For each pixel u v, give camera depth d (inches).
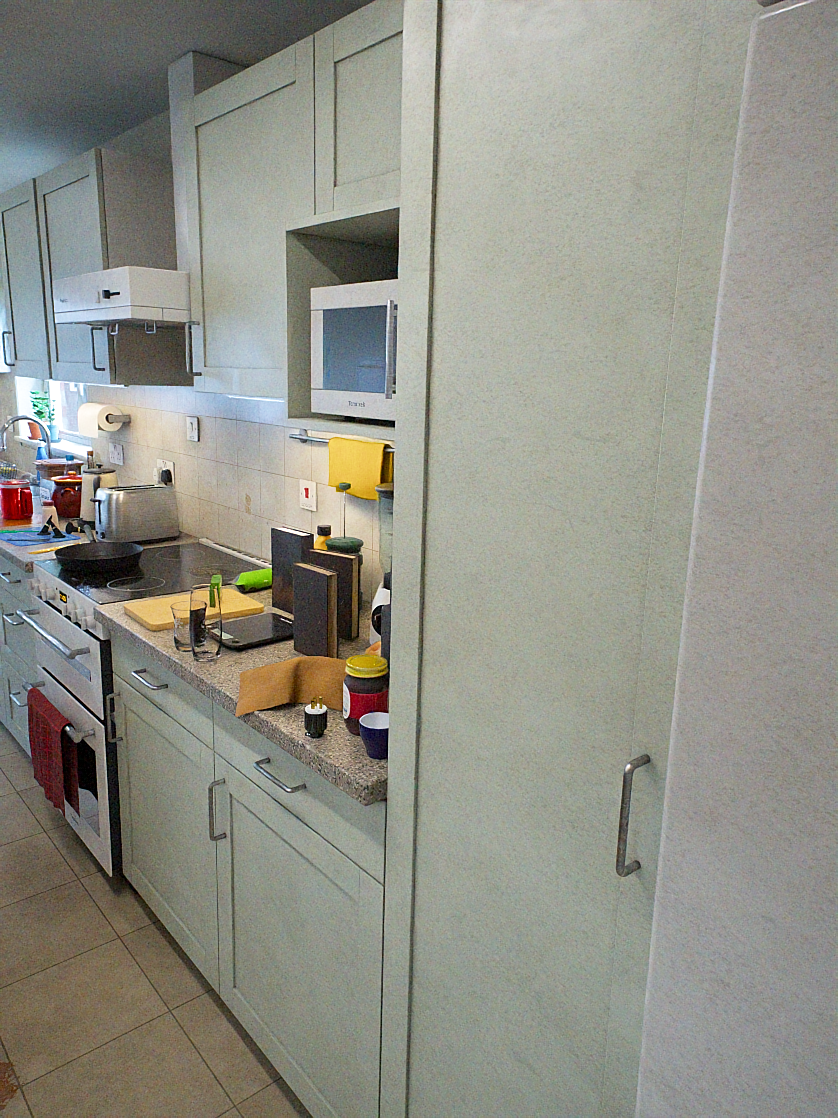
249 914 68.59
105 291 84.37
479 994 46.28
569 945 40.37
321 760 52.91
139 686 81.35
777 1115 29.39
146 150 116.52
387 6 56.55
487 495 40.81
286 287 64.91
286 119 67.89
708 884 30.27
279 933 64.71
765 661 27.44
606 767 37.14
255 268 74.63
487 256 38.85
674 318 31.47
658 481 32.87
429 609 45.44
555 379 36.60
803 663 26.47
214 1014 78.14
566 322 35.76
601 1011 39.30
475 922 45.76
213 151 77.72
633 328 33.22
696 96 30.10
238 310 77.97
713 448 27.91
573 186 34.64
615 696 36.23
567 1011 41.06
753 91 25.54
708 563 28.59
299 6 77.75
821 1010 27.59
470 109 38.56
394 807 49.97
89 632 89.72
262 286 74.10
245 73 71.25
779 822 27.81
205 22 82.07
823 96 24.06
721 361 27.32
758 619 27.44
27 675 114.47
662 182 31.50
